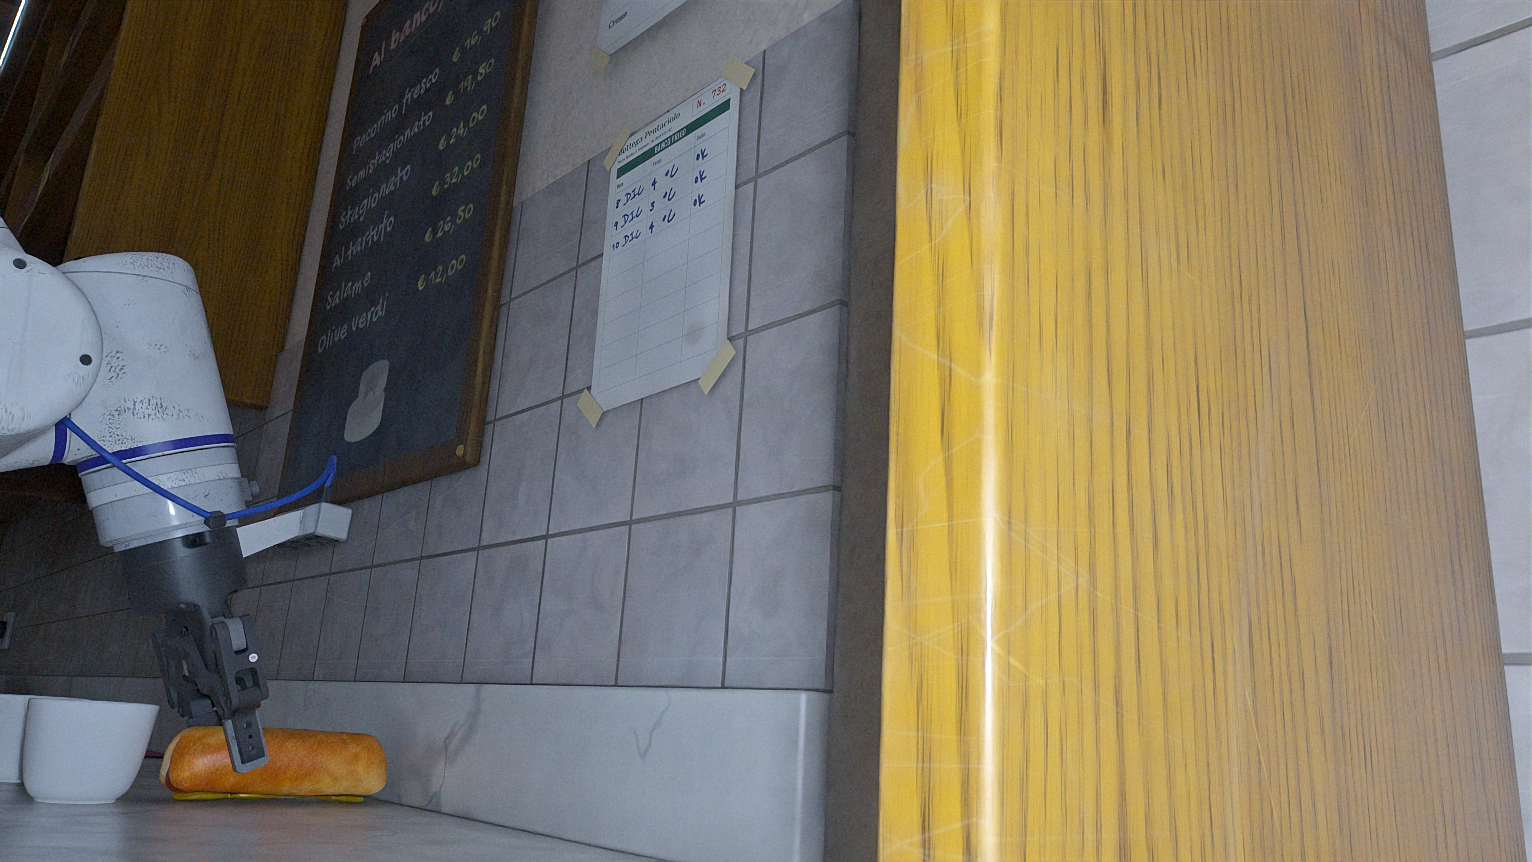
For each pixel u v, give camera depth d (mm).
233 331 1346
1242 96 264
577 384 790
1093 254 205
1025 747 167
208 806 730
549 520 778
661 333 716
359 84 1318
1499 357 346
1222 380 232
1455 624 303
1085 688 180
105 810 668
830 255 609
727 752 562
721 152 709
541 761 691
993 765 163
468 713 776
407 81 1184
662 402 702
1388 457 289
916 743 173
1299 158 282
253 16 1427
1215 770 204
